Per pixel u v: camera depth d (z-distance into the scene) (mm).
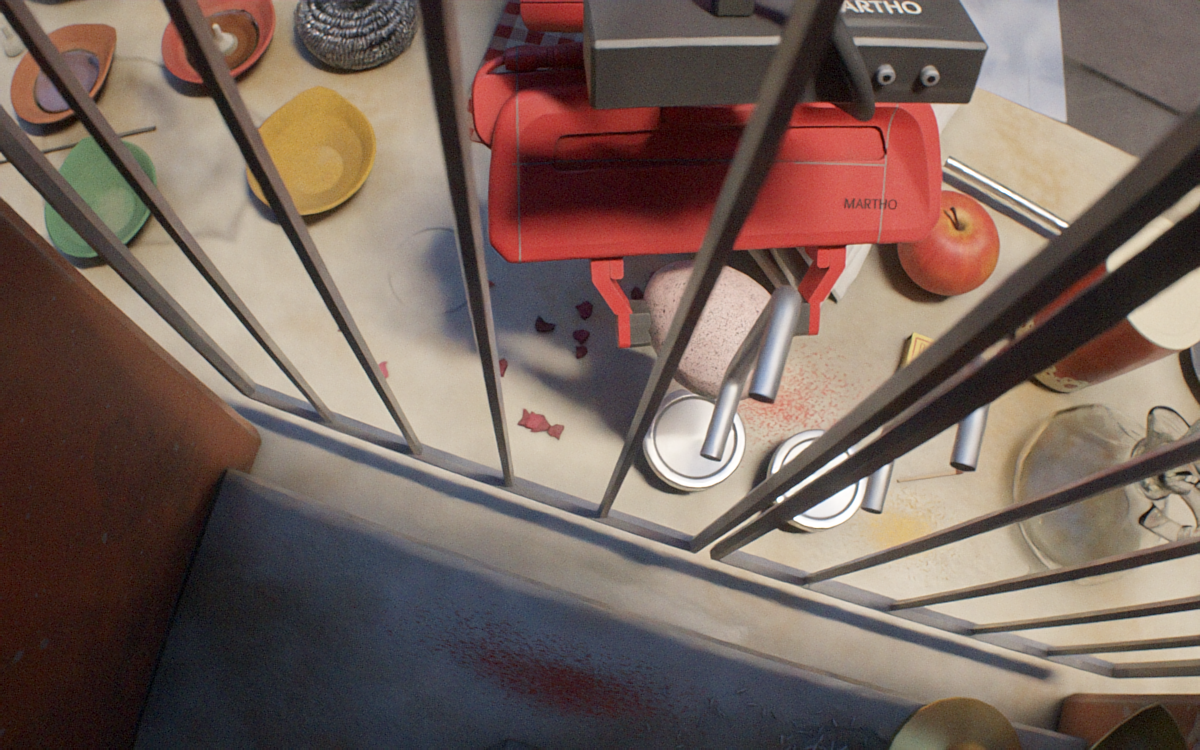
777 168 406
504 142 391
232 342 581
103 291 584
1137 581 579
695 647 504
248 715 477
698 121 384
